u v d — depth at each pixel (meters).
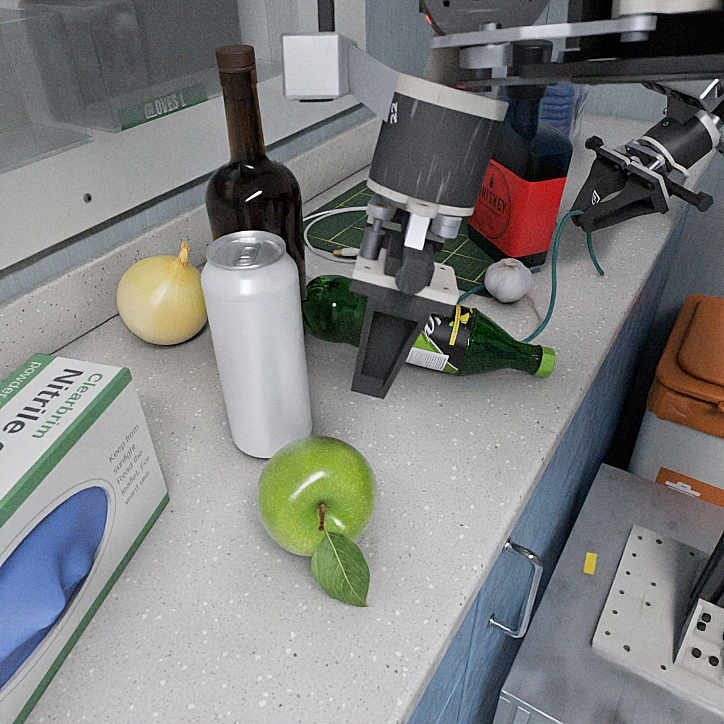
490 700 0.938
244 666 0.367
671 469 1.118
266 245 0.428
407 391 0.562
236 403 0.463
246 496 0.470
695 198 0.582
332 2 0.293
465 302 0.677
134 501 0.420
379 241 0.276
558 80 0.259
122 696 0.354
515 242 0.694
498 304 0.672
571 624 0.831
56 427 0.349
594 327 0.634
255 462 0.497
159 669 0.366
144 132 0.632
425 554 0.425
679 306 1.323
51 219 0.576
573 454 0.819
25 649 0.340
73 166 0.577
